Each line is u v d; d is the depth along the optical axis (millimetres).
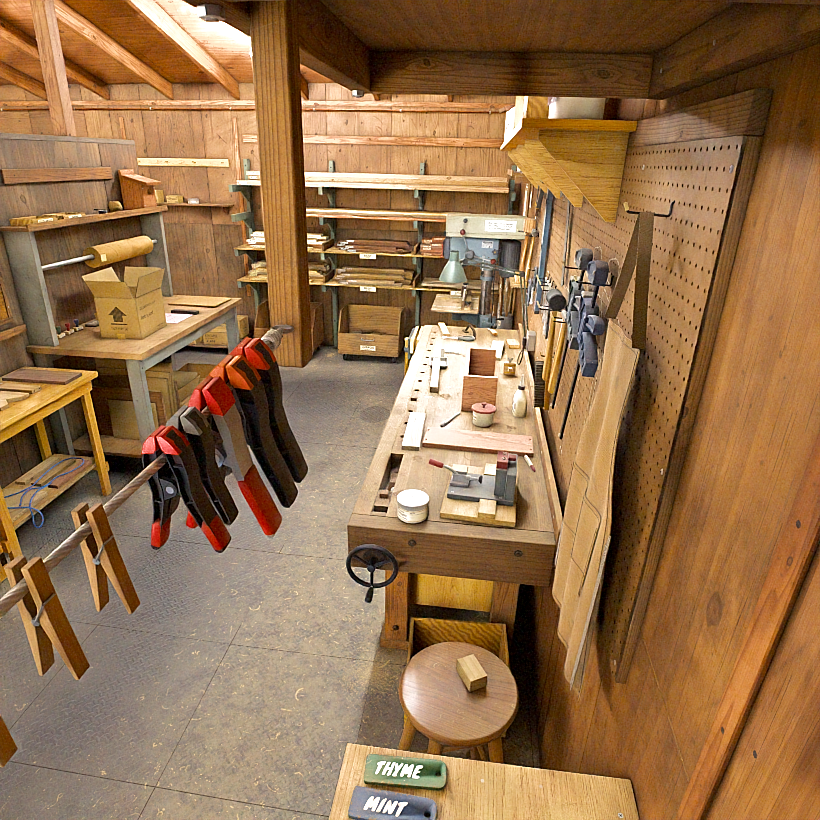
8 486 2943
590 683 1287
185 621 2410
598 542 982
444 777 939
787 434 568
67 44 4439
